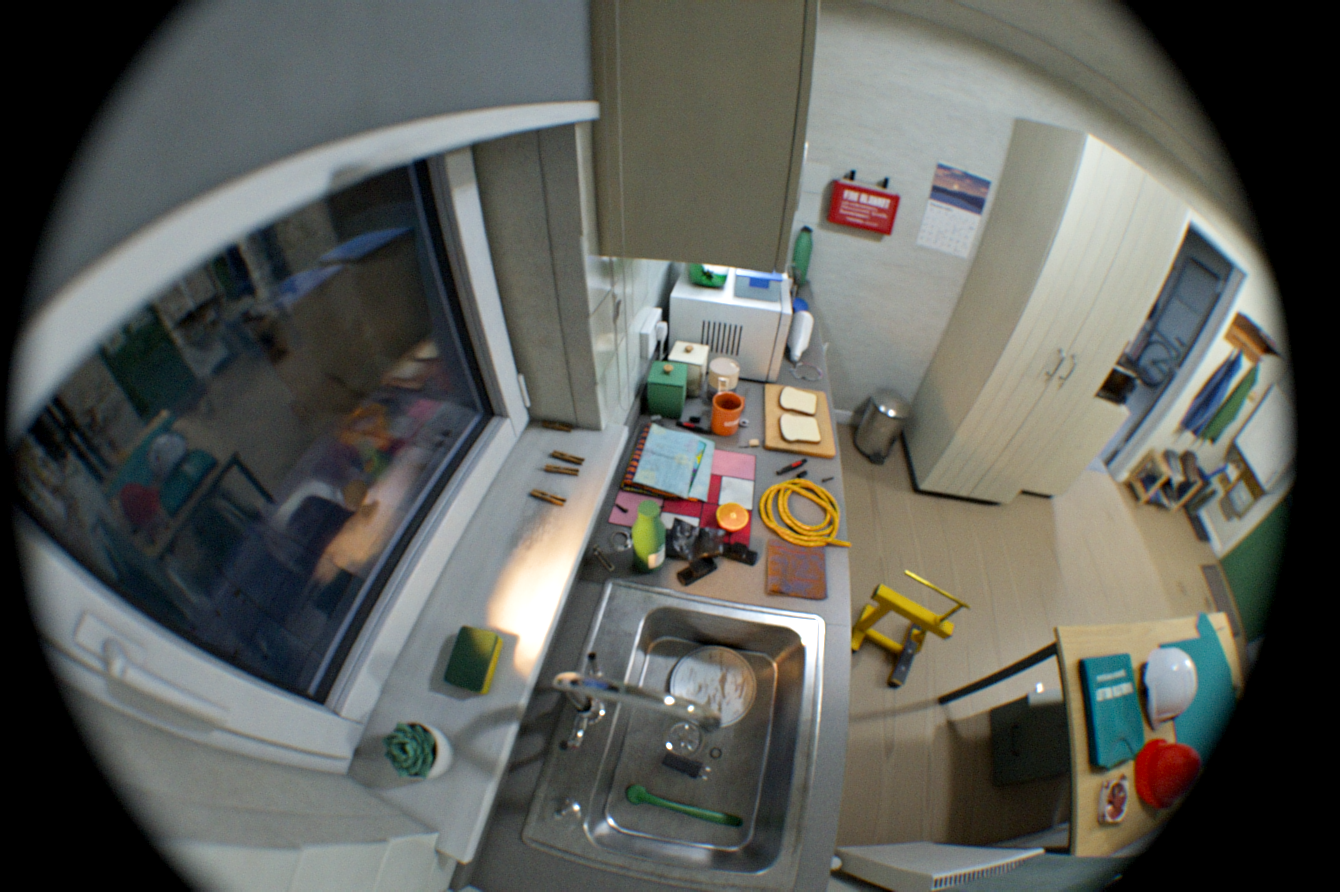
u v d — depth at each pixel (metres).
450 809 0.373
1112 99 0.656
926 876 0.435
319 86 0.124
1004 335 1.315
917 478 2.029
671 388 1.090
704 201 0.567
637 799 0.601
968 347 1.617
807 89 0.410
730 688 0.789
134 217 0.062
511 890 0.384
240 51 0.071
